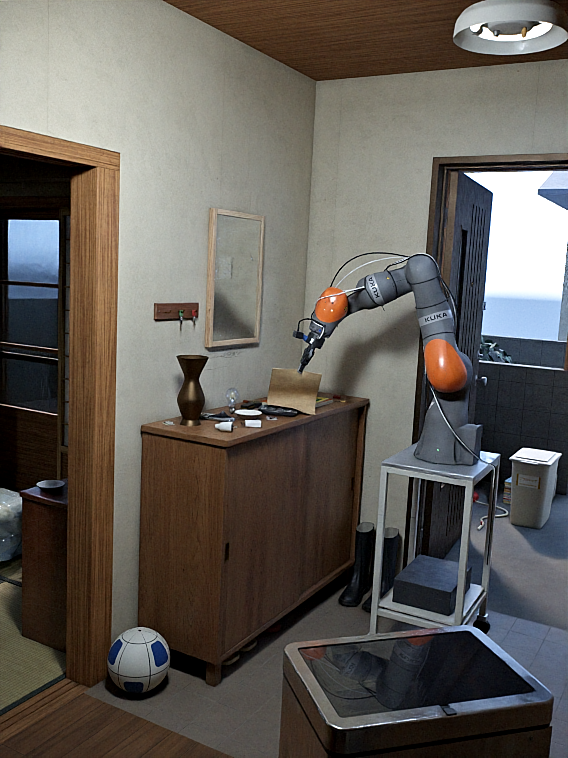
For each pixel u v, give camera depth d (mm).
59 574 2961
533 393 5650
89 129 2445
